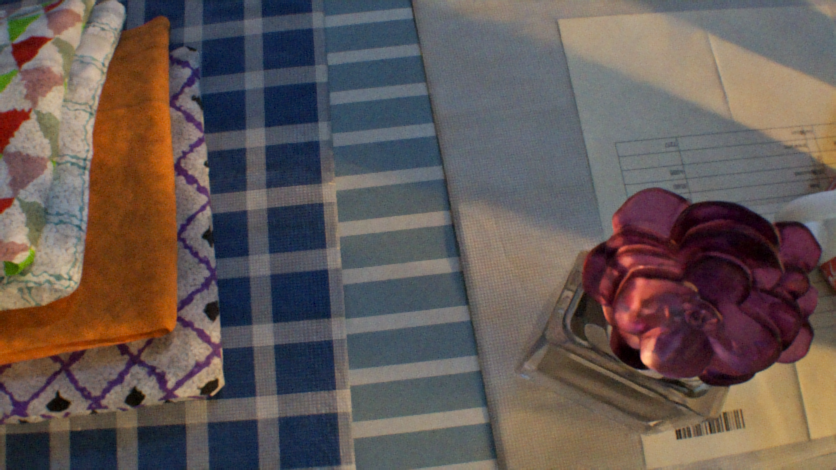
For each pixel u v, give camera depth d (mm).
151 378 332
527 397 352
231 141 392
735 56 410
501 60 409
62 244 329
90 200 355
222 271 370
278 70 405
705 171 387
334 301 366
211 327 347
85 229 339
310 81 403
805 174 387
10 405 324
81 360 338
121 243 347
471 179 386
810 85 404
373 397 353
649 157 390
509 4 421
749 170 388
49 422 346
